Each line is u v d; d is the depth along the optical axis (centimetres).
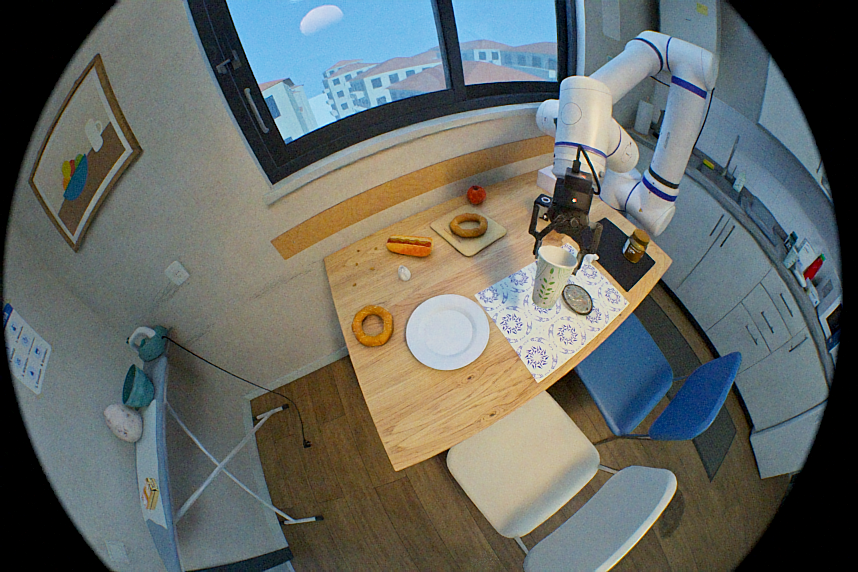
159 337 53.7
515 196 83.8
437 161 76.5
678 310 106.1
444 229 76.8
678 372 84.6
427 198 86.7
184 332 70.5
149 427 34.6
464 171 83.0
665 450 63.7
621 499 26.9
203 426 77.8
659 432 34.6
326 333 117.3
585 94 23.4
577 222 35.4
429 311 59.8
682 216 80.7
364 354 57.4
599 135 25.8
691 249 81.7
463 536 70.6
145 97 16.1
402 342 57.7
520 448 59.4
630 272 55.2
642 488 24.4
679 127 30.6
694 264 82.3
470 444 63.1
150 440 31.8
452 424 44.5
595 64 58.1
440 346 54.8
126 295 43.1
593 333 48.7
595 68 60.0
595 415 91.4
